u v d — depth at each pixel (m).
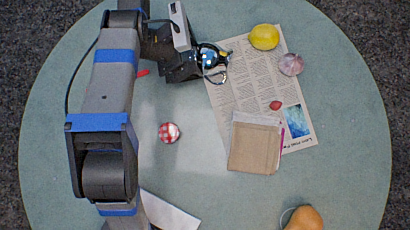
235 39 0.911
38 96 0.898
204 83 0.901
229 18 0.917
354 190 0.875
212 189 0.876
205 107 0.895
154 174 0.879
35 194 0.874
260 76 0.902
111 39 0.591
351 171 0.880
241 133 0.868
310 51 0.909
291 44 0.911
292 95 0.897
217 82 0.892
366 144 0.886
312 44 0.911
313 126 0.891
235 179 0.878
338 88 0.900
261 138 0.870
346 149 0.885
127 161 0.497
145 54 0.727
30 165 0.881
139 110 0.894
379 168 0.881
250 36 0.876
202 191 0.875
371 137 0.888
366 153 0.884
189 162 0.882
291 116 0.892
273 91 0.898
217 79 0.901
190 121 0.892
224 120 0.891
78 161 0.511
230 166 0.861
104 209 0.573
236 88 0.899
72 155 0.493
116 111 0.503
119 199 0.578
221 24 0.916
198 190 0.875
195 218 0.859
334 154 0.884
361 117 0.893
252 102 0.895
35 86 0.900
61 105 0.896
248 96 0.897
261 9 0.920
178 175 0.879
